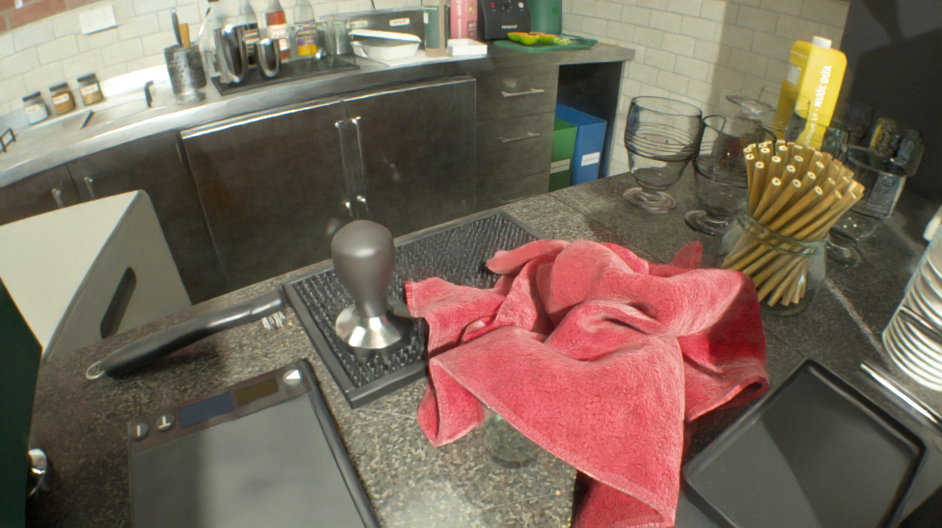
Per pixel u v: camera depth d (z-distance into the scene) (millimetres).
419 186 1552
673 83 1677
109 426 278
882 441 229
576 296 269
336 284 404
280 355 341
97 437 270
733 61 1431
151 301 697
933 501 160
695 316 251
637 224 506
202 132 1077
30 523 211
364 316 326
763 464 224
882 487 204
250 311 340
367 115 1314
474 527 241
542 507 250
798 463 223
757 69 1369
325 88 1216
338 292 386
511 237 462
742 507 206
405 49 1388
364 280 295
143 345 317
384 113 1340
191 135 1064
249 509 217
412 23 1583
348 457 274
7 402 184
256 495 224
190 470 232
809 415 249
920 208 606
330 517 217
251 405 276
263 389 287
